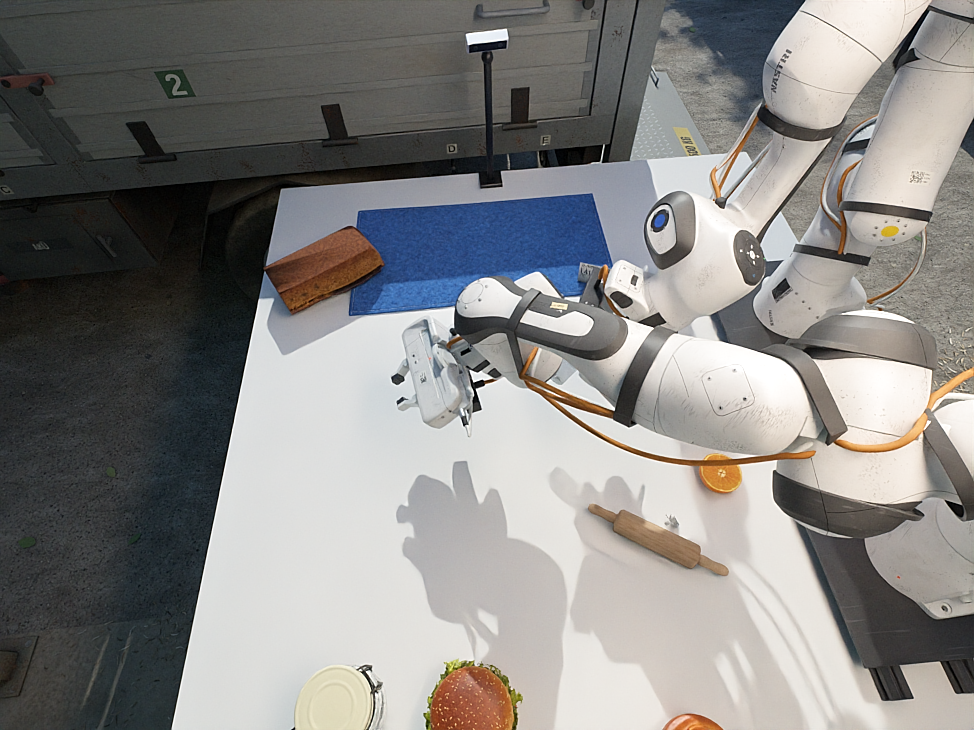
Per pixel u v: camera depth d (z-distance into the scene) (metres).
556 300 0.609
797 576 0.854
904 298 2.238
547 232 1.304
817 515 0.481
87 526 1.815
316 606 0.854
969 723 0.741
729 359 0.487
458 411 0.796
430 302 1.193
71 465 1.943
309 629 0.836
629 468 0.965
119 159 1.470
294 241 1.323
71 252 1.803
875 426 0.456
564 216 1.334
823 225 0.911
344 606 0.853
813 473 0.483
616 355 0.546
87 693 1.541
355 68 1.329
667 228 0.701
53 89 1.298
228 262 1.872
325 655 0.815
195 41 1.241
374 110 1.425
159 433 2.003
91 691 1.544
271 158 1.514
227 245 1.817
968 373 0.507
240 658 0.817
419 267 1.254
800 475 0.493
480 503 0.938
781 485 0.512
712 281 0.659
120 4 1.161
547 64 1.369
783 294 1.026
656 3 1.273
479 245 1.287
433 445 1.003
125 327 2.296
